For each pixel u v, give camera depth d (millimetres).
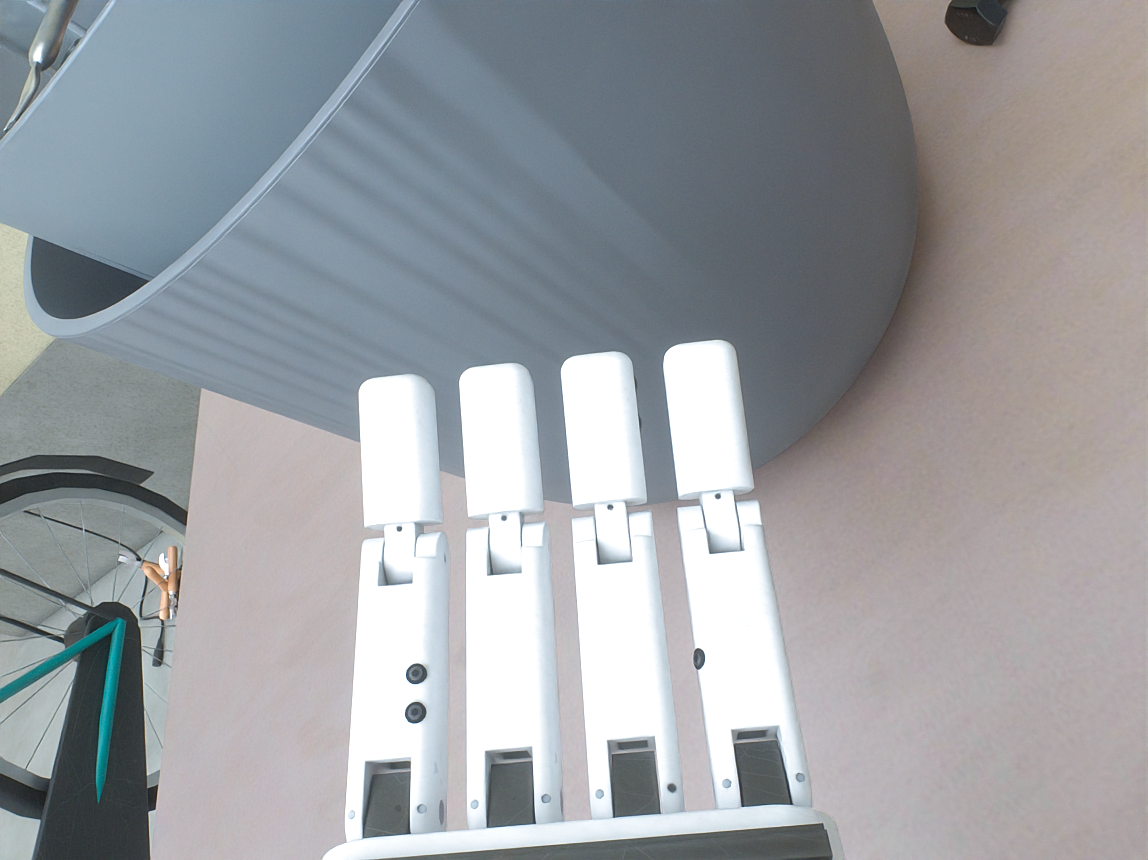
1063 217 335
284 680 552
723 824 125
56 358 1814
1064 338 318
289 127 194
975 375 334
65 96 176
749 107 225
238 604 622
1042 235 338
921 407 344
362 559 163
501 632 152
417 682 149
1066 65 358
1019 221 346
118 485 1771
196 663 629
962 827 281
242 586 628
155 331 214
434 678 151
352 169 179
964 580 309
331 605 549
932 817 288
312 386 242
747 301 260
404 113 175
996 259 347
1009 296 337
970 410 331
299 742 518
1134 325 304
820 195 259
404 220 192
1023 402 319
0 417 1936
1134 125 331
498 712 145
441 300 214
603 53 190
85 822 1413
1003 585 300
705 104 214
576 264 220
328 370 232
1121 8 352
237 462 706
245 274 194
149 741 2038
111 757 1490
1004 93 372
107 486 1753
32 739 2457
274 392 249
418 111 176
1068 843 262
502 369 167
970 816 281
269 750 535
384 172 182
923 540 324
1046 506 301
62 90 175
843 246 276
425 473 165
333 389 243
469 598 157
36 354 1805
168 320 208
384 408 167
